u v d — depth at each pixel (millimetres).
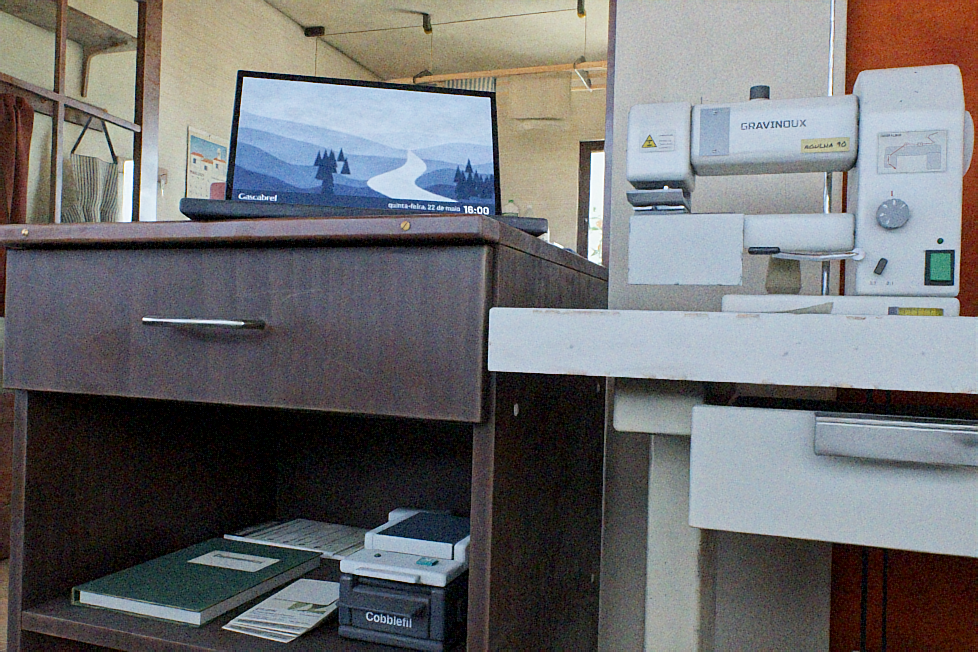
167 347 685
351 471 1114
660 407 512
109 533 863
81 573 829
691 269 831
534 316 487
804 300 775
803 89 1057
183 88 3795
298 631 708
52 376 729
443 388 598
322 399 633
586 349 476
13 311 747
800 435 454
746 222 823
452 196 895
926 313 661
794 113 799
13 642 765
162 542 939
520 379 661
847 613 1057
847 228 791
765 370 442
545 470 742
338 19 4597
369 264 621
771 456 459
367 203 872
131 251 700
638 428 517
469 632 607
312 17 4578
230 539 978
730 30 1090
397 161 900
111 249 708
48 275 732
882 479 439
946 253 737
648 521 626
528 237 671
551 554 771
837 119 786
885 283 758
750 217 823
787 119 801
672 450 617
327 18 4586
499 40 4853
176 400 683
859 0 1063
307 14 4536
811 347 434
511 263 630
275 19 4468
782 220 811
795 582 1052
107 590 779
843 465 446
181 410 964
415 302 607
